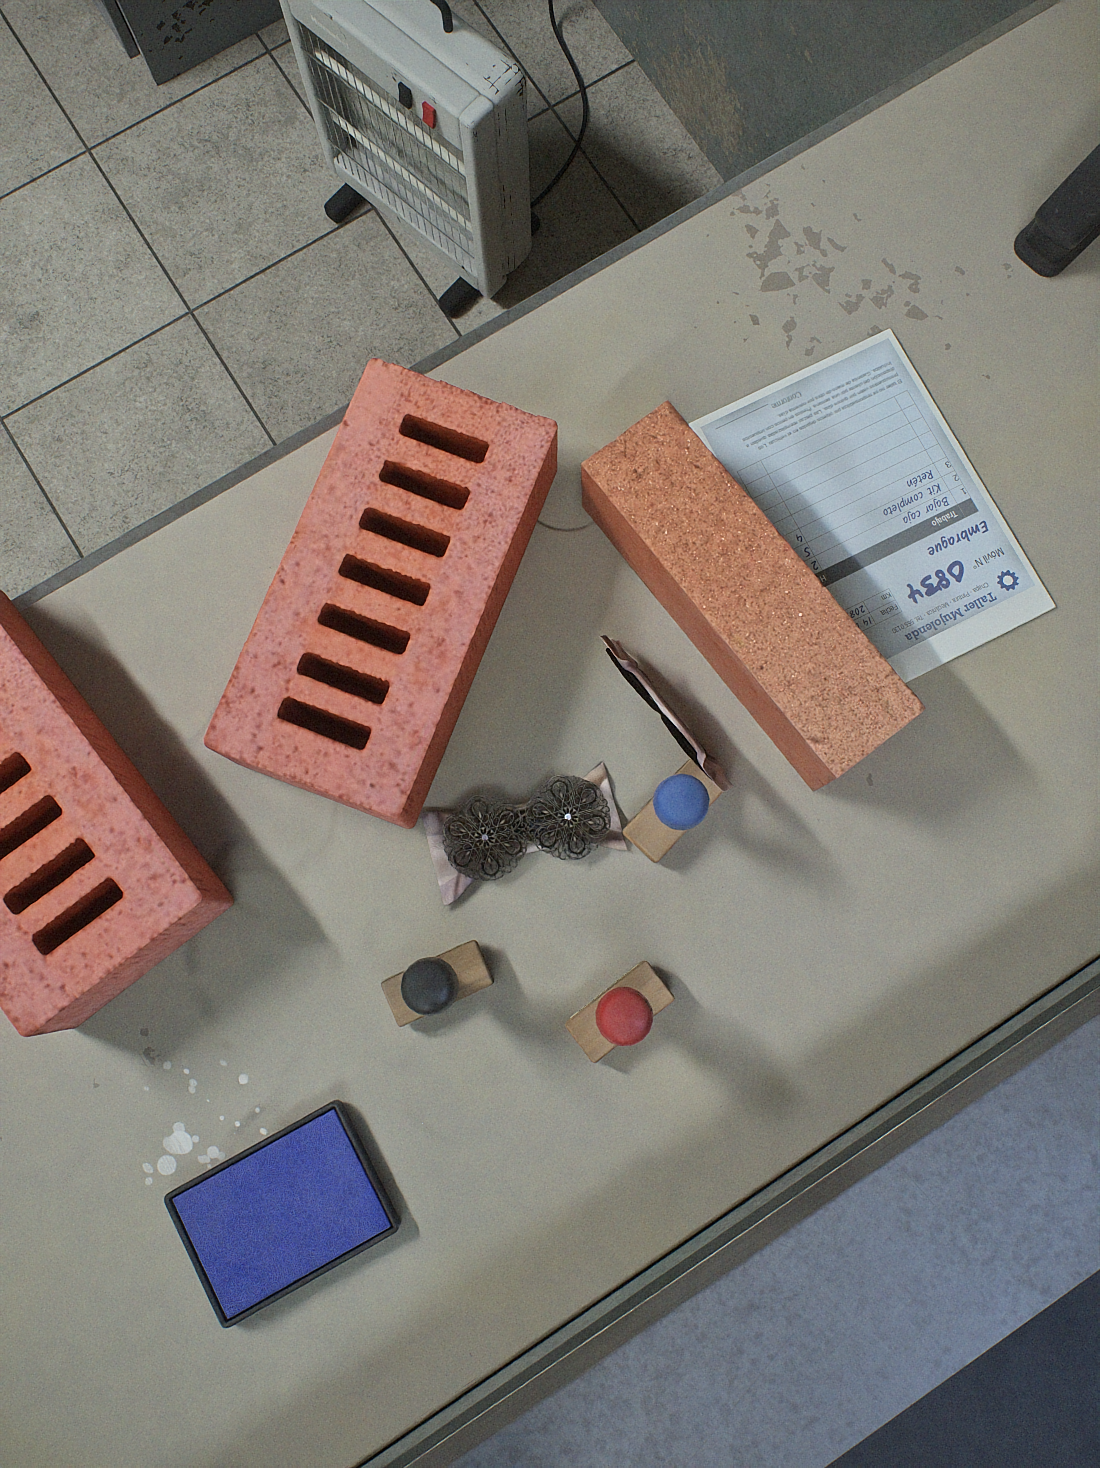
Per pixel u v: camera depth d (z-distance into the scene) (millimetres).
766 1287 583
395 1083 677
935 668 722
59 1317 655
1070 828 704
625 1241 662
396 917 694
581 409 752
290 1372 650
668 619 727
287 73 1879
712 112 1759
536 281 1815
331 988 687
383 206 1773
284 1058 680
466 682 696
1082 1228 589
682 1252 655
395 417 682
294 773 645
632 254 771
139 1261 660
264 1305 645
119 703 717
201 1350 652
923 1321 581
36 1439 644
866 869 700
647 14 1768
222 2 1805
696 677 721
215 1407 647
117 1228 663
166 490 1753
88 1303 656
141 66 1881
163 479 1756
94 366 1788
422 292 1811
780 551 660
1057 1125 597
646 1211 665
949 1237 588
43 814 662
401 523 680
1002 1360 1096
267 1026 683
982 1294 583
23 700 652
